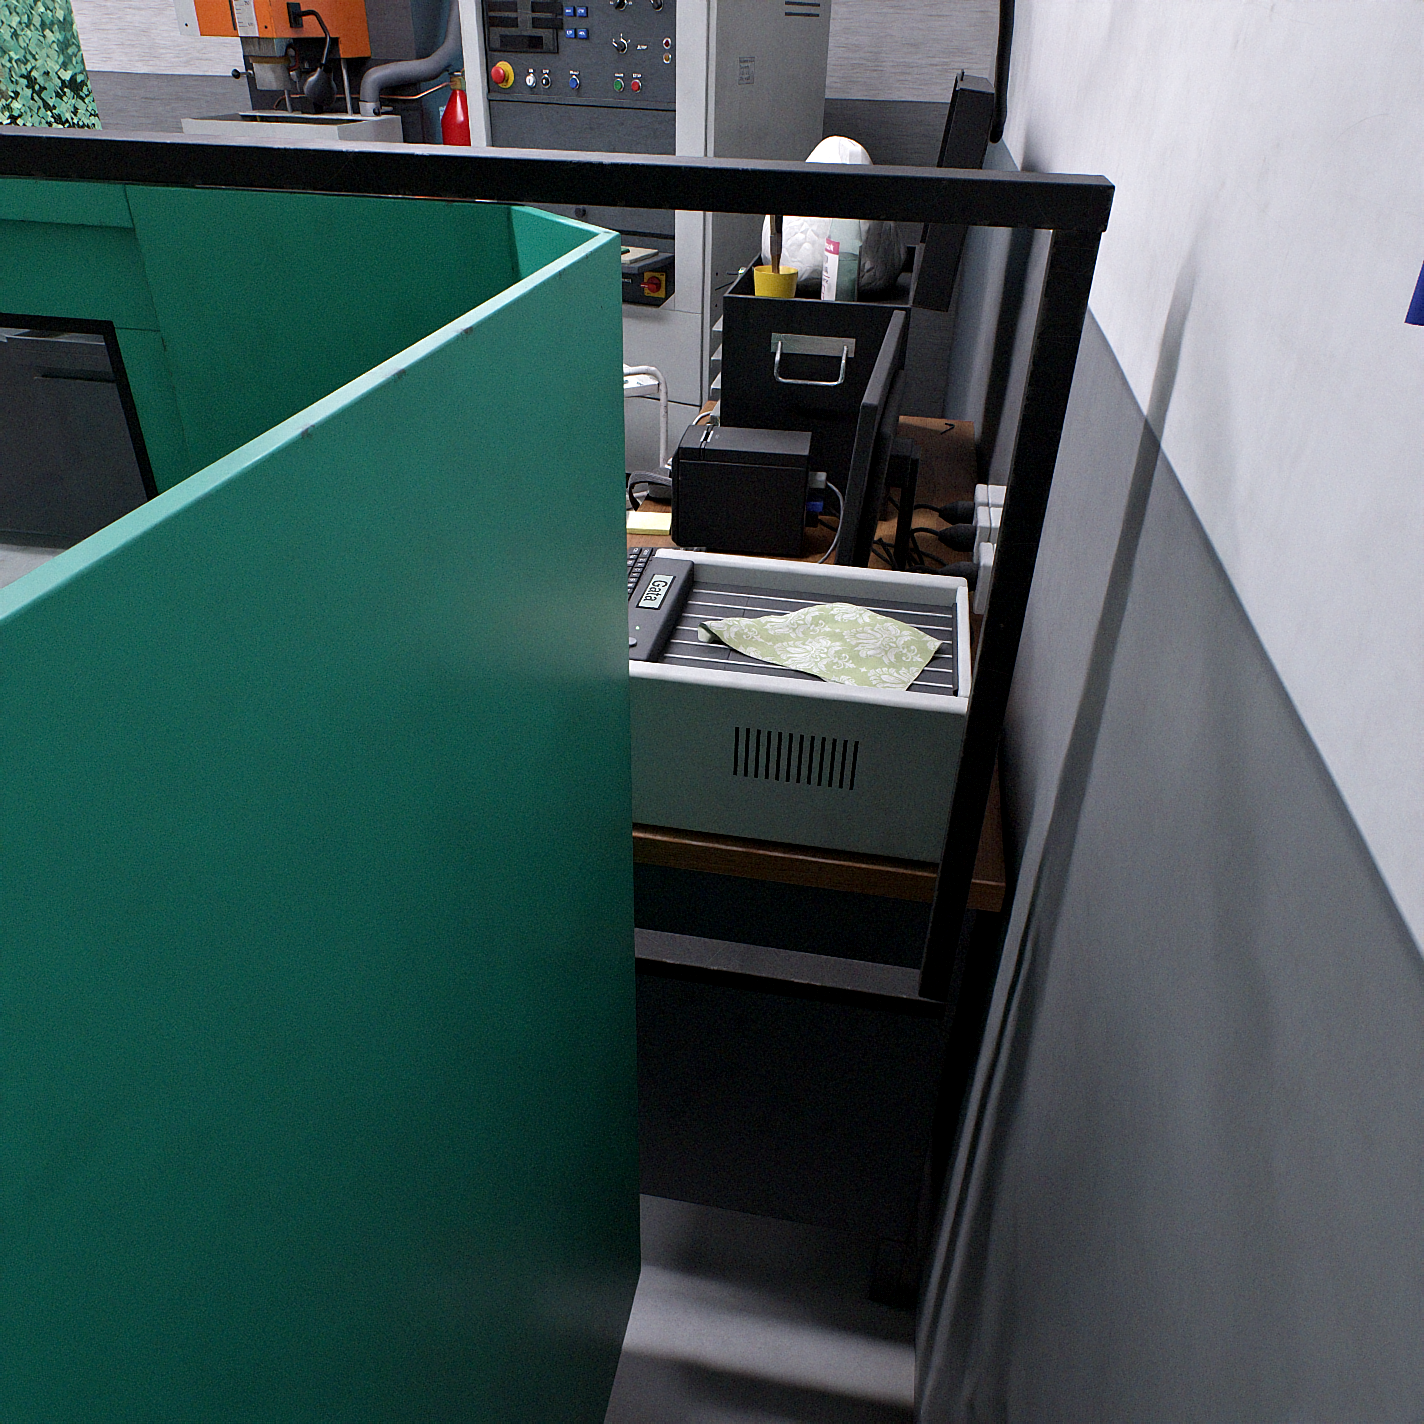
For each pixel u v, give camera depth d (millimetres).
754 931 1268
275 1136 374
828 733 1087
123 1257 298
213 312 840
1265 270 563
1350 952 381
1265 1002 450
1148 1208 572
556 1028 745
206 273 824
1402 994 343
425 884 481
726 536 1809
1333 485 444
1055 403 780
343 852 400
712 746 1121
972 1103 1272
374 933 435
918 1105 1376
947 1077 1555
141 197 802
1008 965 1128
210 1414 353
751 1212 1560
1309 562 459
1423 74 406
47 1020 258
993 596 867
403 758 442
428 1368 563
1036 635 1206
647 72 2690
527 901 640
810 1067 1375
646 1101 1470
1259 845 477
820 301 1782
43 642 243
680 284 2884
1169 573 680
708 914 1267
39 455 3534
